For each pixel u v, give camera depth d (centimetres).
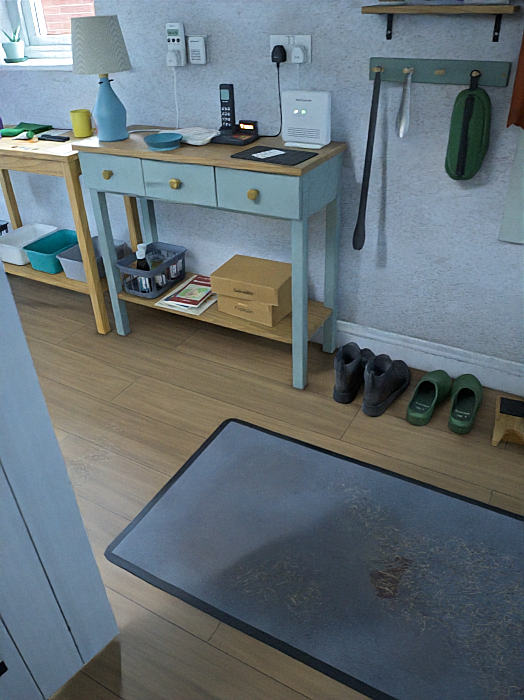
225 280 200.6
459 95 154.3
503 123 158.2
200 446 180.4
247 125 187.1
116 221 254.8
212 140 186.8
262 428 186.5
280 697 115.2
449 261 186.6
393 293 202.9
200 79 198.9
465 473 166.1
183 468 172.3
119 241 250.4
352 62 170.5
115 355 227.5
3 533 92.6
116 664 122.2
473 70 150.0
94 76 221.1
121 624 130.2
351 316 216.9
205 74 197.0
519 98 147.2
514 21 144.7
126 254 262.2
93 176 200.3
